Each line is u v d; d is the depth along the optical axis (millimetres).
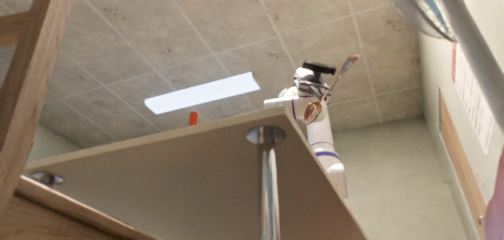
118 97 3922
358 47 3262
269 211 723
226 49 3299
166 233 1537
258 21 3021
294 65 3466
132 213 1326
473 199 2660
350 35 3142
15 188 403
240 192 1148
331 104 3993
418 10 594
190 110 4121
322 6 2886
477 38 534
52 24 504
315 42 3215
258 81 3633
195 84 3727
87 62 3463
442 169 3752
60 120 4322
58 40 509
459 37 555
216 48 3290
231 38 3185
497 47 1362
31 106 444
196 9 2923
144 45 3267
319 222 1393
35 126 444
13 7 2924
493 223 1391
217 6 2896
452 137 2849
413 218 3607
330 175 1608
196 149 913
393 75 3579
